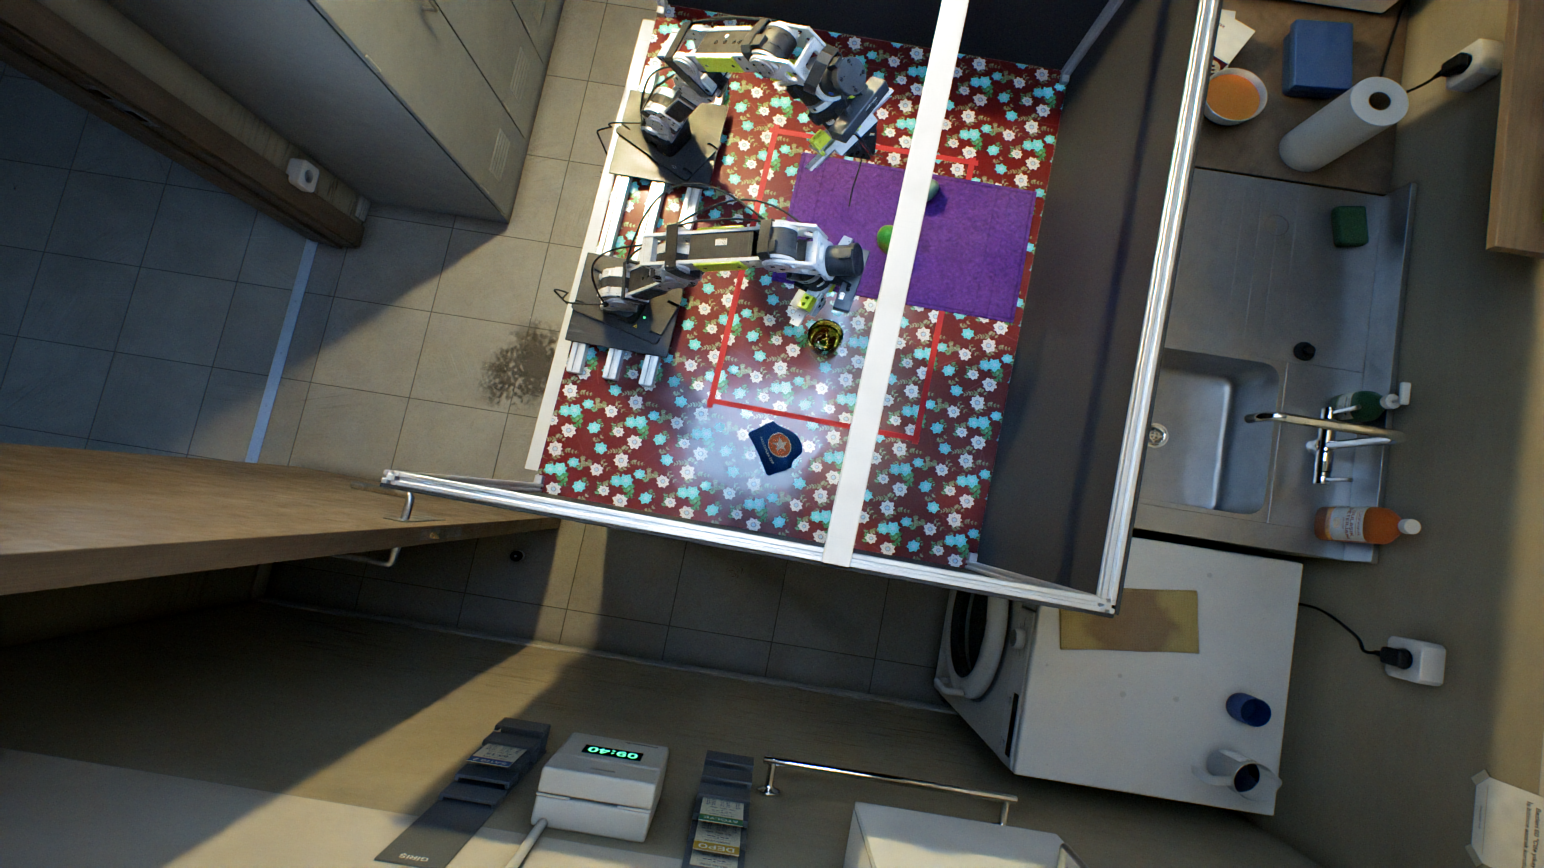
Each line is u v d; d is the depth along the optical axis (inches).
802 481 70.07
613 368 70.00
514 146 102.48
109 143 108.76
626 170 71.93
